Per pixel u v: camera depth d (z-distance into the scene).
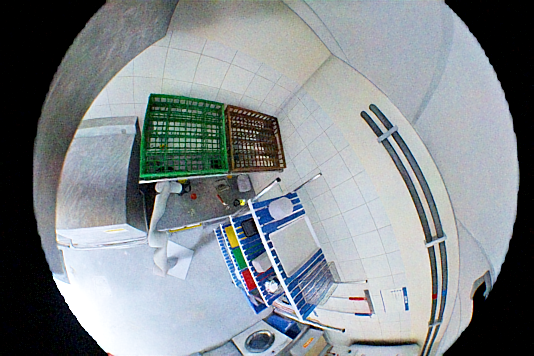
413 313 0.281
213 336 0.852
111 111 0.370
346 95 0.716
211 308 1.131
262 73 0.752
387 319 0.424
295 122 1.078
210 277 1.401
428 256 0.357
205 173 0.712
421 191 0.441
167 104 0.575
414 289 0.362
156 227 0.769
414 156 0.464
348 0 0.113
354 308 0.676
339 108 0.773
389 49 0.193
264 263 0.913
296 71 0.816
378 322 0.471
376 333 0.433
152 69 0.380
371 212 0.675
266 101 1.017
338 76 0.723
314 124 0.942
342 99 0.743
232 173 0.832
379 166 0.629
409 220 0.489
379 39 0.189
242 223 1.082
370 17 0.128
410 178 0.466
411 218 0.481
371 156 0.661
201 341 0.712
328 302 0.882
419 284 0.347
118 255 0.737
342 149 0.802
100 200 0.288
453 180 0.232
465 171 0.138
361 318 0.600
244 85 0.794
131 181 0.504
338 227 0.854
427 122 0.279
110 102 0.325
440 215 0.341
